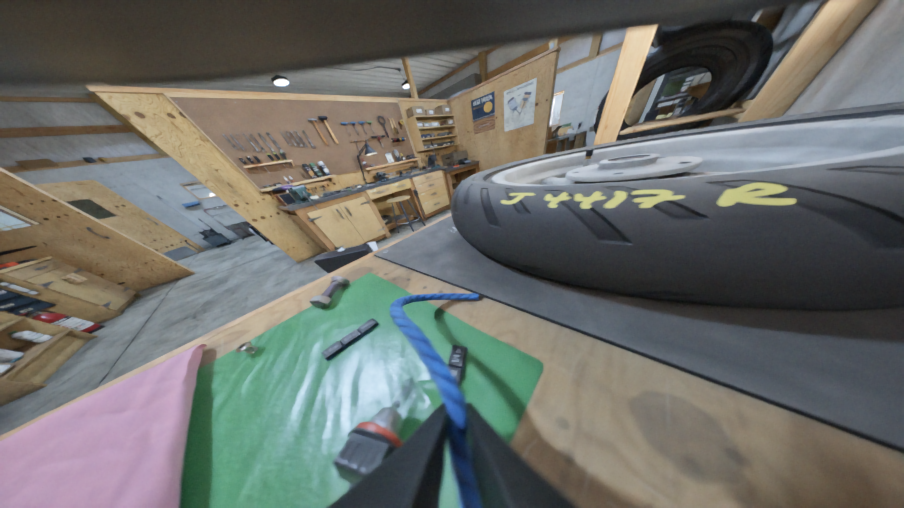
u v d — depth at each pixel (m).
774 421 0.086
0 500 0.108
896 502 0.065
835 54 0.561
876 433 0.075
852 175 0.074
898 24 0.421
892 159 0.074
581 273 0.139
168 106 1.435
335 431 0.115
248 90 4.039
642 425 0.093
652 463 0.082
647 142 0.299
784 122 0.212
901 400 0.081
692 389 0.101
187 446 0.124
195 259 3.835
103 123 3.367
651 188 0.103
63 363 1.468
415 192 2.639
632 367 0.115
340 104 2.171
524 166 0.344
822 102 0.526
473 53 4.580
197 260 3.719
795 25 0.890
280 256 2.857
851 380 0.089
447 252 0.292
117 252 2.415
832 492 0.069
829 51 0.564
